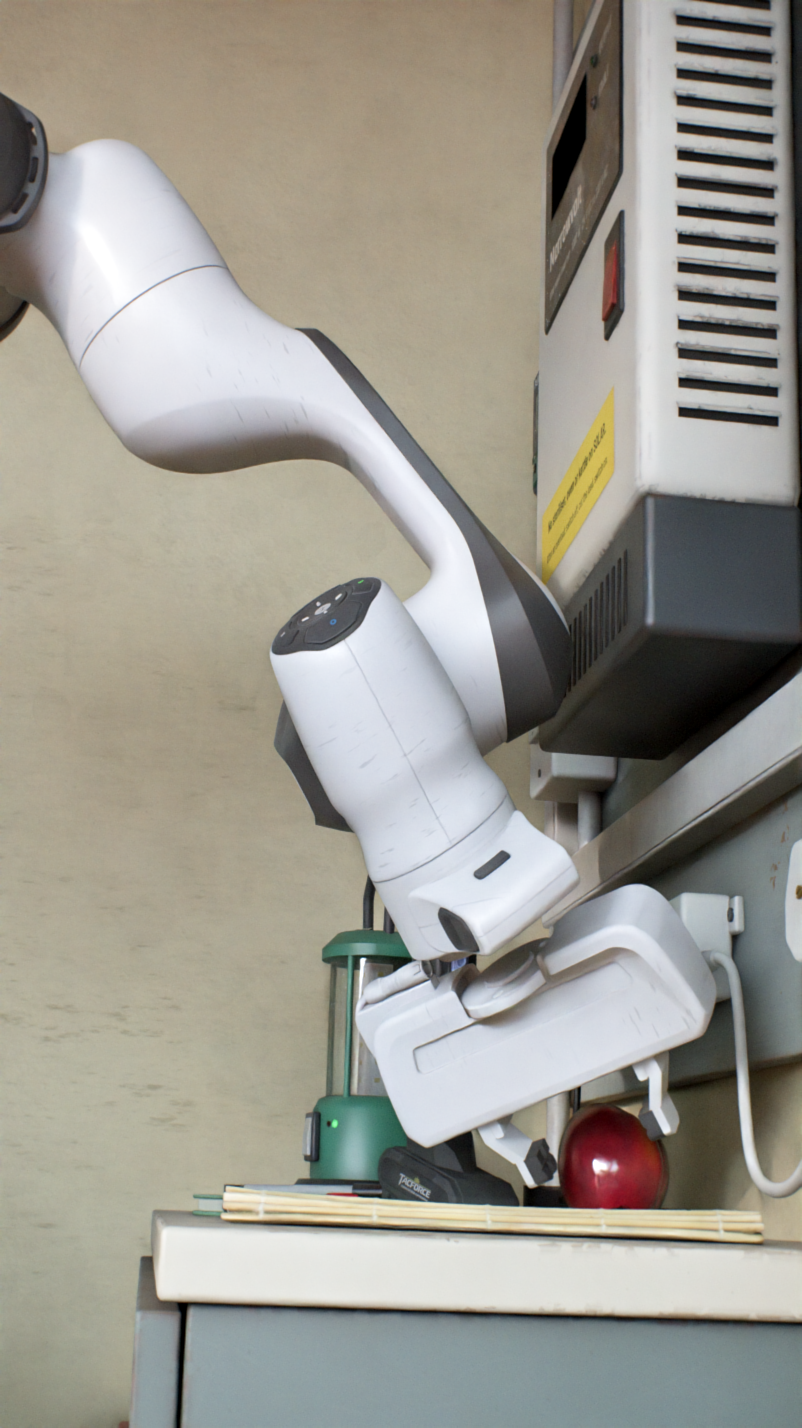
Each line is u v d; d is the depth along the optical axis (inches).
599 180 44.51
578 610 45.26
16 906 60.97
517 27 70.61
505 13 70.67
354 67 69.27
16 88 67.17
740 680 41.93
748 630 39.02
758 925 41.99
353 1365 26.07
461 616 40.34
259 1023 61.26
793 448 39.94
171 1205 59.64
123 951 61.14
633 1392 26.53
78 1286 58.71
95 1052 60.33
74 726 62.50
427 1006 39.42
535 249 68.71
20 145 40.22
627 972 37.50
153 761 62.63
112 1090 60.15
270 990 61.55
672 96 41.31
